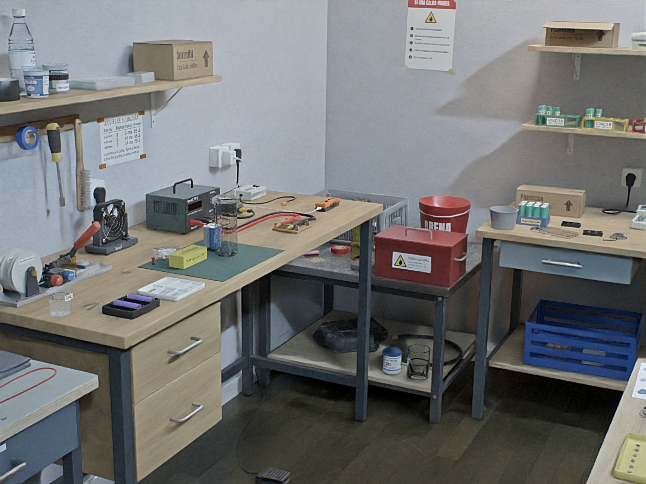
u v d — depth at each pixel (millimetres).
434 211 3645
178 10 3079
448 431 3485
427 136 4011
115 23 2797
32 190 2569
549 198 3592
